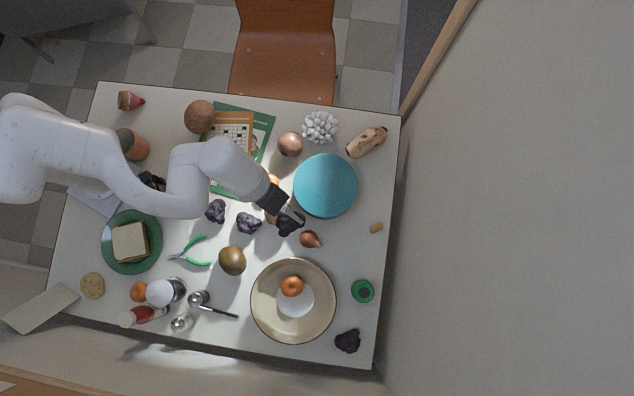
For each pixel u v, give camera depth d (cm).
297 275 98.3
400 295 92.8
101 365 75.0
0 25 154.1
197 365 86.6
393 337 92.6
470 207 55.1
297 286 94.1
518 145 42.3
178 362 86.2
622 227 24.6
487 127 52.5
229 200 103.6
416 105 107.1
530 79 41.0
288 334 93.8
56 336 86.5
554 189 33.8
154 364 81.9
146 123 108.4
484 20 58.2
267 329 92.4
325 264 99.9
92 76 192.8
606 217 26.3
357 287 91.1
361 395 83.2
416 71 189.5
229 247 96.6
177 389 70.8
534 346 32.8
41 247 175.6
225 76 190.9
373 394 84.8
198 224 102.4
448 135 71.6
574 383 26.6
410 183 101.3
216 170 57.1
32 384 58.1
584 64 31.2
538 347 32.2
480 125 55.3
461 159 62.2
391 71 189.7
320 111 102.1
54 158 48.4
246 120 107.0
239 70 141.2
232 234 101.8
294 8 132.4
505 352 37.9
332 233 101.4
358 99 187.1
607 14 28.5
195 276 99.8
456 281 56.1
